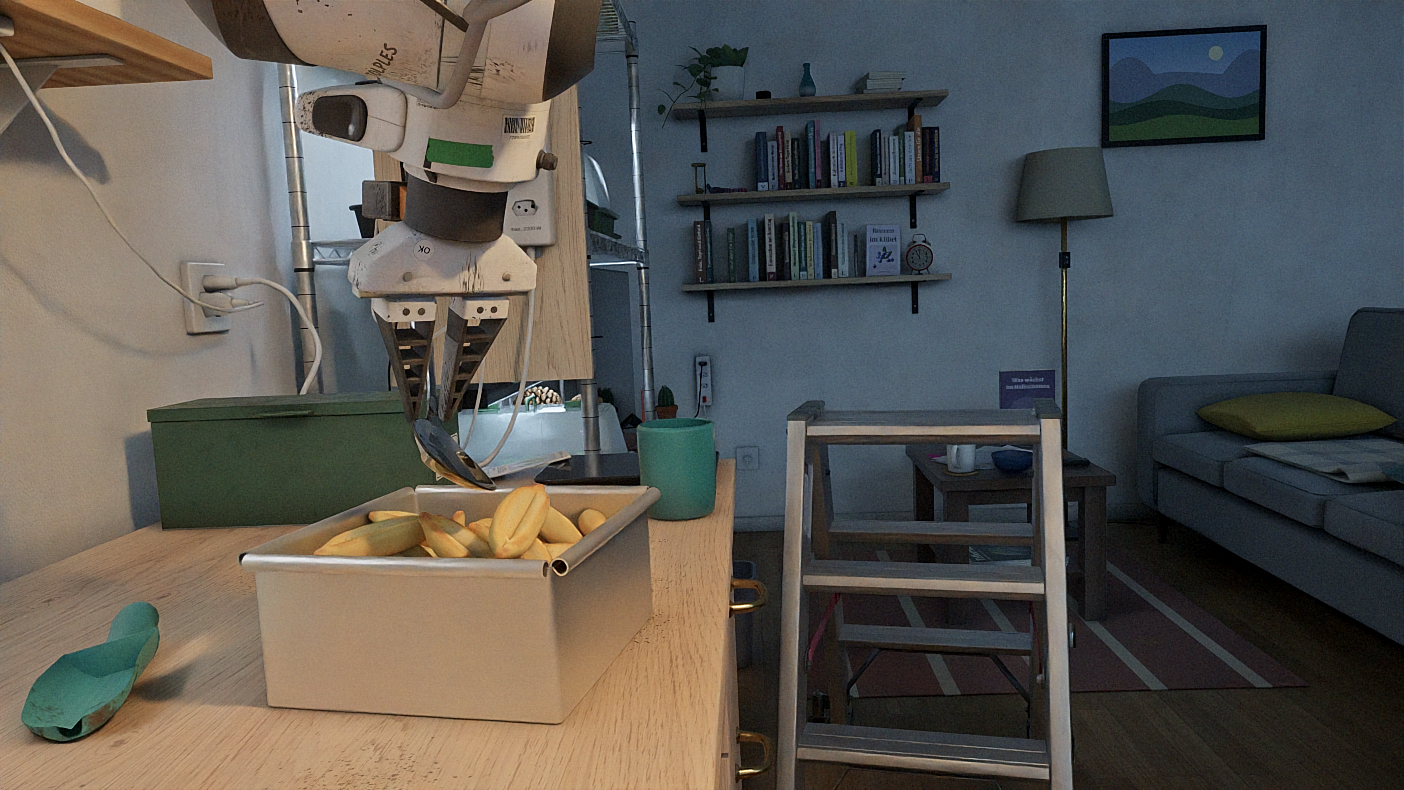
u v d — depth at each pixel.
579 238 1.417
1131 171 3.773
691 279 3.887
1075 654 2.540
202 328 1.236
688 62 3.794
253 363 1.381
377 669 0.560
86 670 0.625
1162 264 3.808
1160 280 3.815
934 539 1.807
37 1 0.699
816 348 3.897
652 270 3.889
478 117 0.516
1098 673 2.413
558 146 1.403
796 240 3.658
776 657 2.623
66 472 0.997
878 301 3.867
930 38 3.748
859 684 2.411
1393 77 3.697
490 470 1.309
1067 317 3.845
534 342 1.436
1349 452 2.730
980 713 2.233
